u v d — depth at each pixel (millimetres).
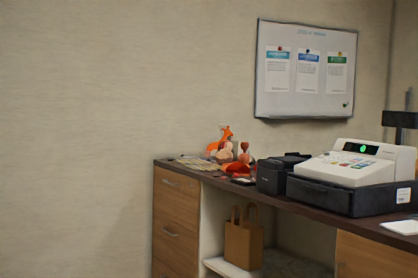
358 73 3551
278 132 3210
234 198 2418
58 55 2399
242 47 2979
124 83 2599
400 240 1343
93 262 2622
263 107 3104
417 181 1693
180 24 2736
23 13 2292
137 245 2751
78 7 2424
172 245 2552
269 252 2491
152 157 2738
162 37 2686
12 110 2315
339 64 3419
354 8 3453
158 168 2667
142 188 2727
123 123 2622
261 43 3037
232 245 2297
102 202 2610
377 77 3666
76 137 2494
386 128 3764
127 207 2691
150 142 2721
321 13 3292
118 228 2677
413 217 1588
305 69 3255
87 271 2609
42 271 2480
